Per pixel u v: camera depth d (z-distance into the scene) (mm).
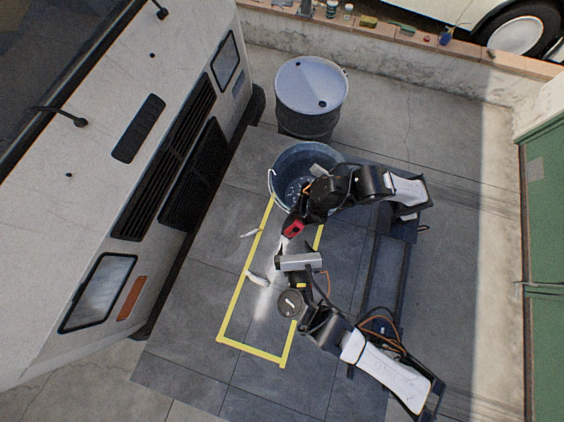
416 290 1604
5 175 523
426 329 1524
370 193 426
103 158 684
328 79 1291
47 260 600
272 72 2235
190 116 940
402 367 404
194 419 1340
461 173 1916
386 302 881
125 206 752
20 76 627
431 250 1698
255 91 1541
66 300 638
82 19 706
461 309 1569
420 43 1852
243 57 1247
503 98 2072
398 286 901
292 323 850
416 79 2165
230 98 1237
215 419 1342
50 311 612
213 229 960
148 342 820
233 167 1056
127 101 723
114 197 716
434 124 2074
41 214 583
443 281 1627
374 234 968
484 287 1619
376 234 960
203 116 1027
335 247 946
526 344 1456
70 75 625
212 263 915
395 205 624
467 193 1856
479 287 1619
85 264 668
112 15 637
